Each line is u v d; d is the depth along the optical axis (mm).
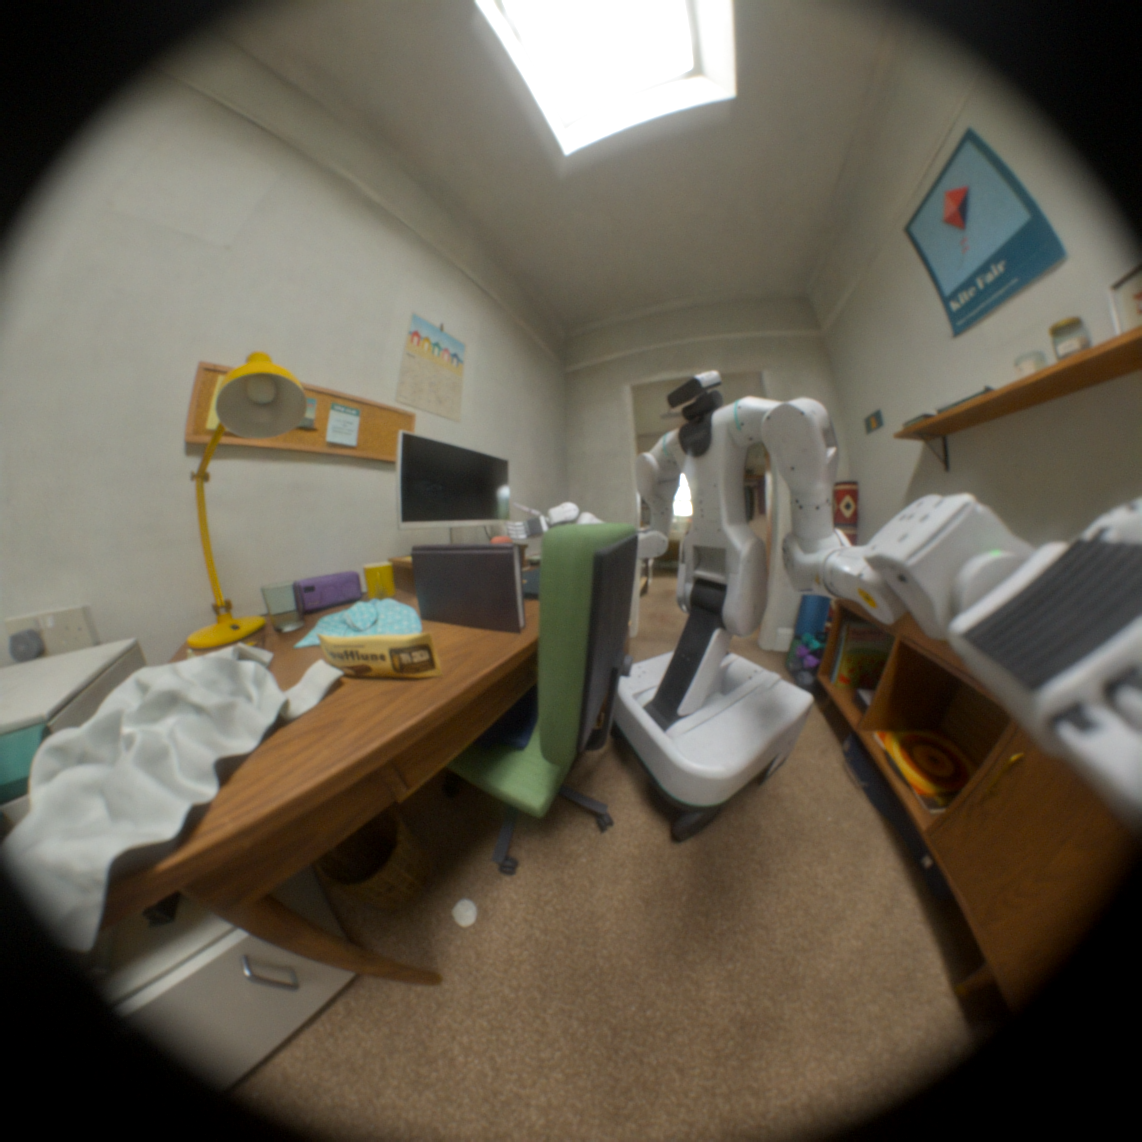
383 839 300
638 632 1810
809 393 954
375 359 513
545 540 209
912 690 297
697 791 346
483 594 362
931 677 262
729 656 765
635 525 1636
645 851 356
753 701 509
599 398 1630
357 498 554
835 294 540
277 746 87
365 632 312
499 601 358
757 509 3519
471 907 198
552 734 234
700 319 1171
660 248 785
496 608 361
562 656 213
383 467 619
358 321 421
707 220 540
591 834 424
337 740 117
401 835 253
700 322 1177
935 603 53
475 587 364
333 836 77
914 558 66
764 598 480
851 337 585
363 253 328
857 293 407
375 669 205
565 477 1798
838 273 440
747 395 2383
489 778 300
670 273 960
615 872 309
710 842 339
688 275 948
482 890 252
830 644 697
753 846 288
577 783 608
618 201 525
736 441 410
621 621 412
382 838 296
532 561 1043
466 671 251
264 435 198
